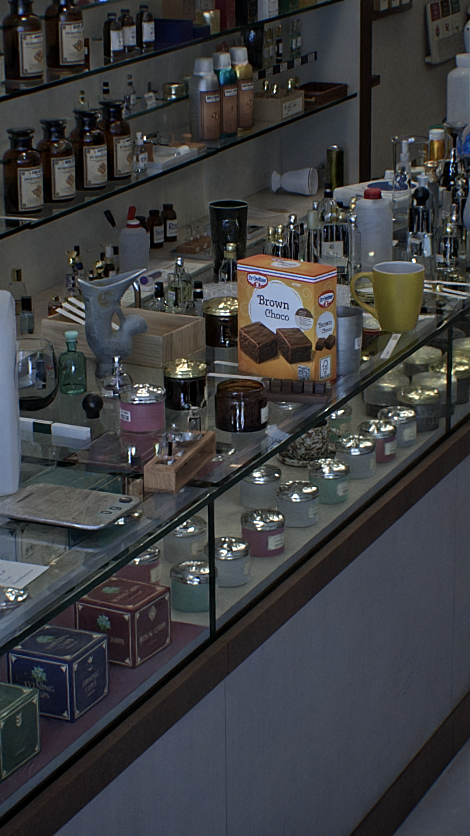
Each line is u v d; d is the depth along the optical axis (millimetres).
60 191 5026
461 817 3831
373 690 3603
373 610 3556
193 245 5808
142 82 5809
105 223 5707
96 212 5653
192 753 2940
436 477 3765
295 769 3309
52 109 5376
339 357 3410
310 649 3309
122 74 5698
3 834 2477
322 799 3436
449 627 3954
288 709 3253
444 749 3996
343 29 6534
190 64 6067
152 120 5890
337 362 3413
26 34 4816
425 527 3757
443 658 3942
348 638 3461
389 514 3559
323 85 6535
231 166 6402
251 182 6550
